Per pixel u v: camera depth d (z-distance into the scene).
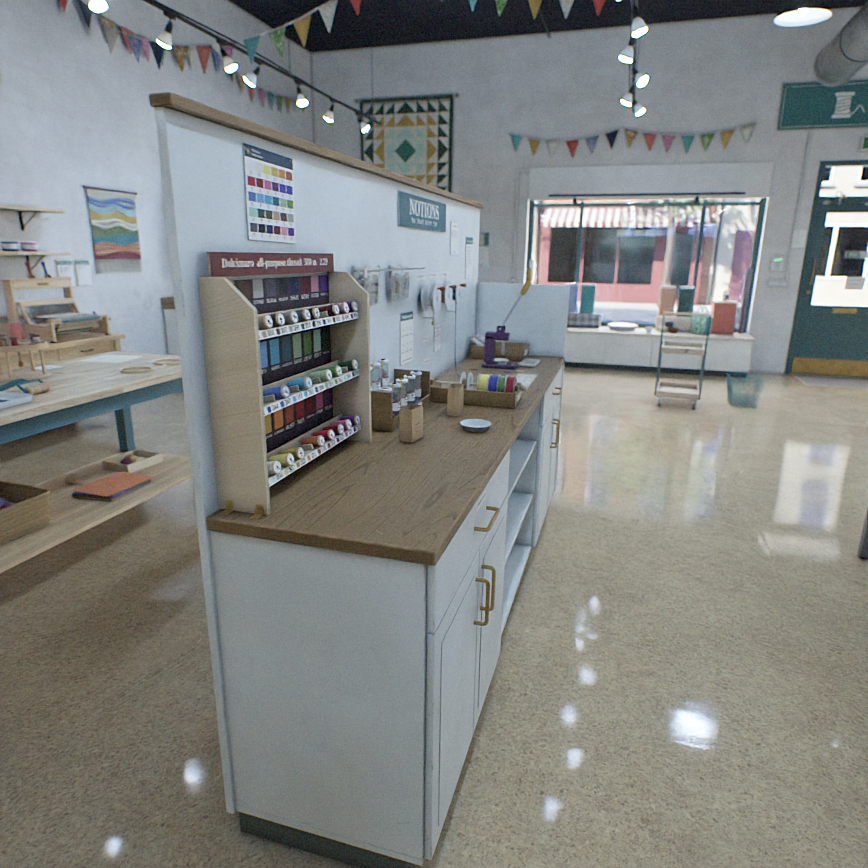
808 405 6.407
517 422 2.123
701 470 4.397
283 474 1.449
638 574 2.942
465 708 1.644
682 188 7.922
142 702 2.063
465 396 2.348
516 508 2.728
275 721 1.443
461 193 8.739
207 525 1.335
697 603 2.702
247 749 1.494
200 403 1.283
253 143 1.375
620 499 3.850
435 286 2.537
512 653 2.344
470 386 2.422
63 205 5.249
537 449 2.849
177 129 1.147
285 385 1.419
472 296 3.452
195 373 1.259
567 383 7.346
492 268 8.887
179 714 2.012
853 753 1.891
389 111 8.696
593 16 7.352
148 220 6.183
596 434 5.252
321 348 1.767
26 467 4.266
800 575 2.954
